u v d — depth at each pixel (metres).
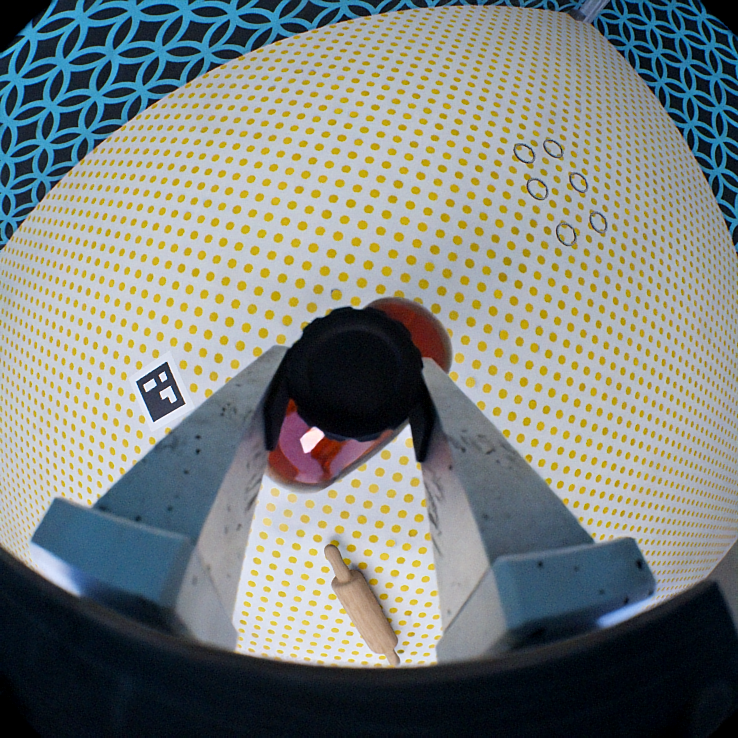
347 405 0.081
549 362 0.407
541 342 0.405
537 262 0.398
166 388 0.386
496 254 0.395
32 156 0.249
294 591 0.412
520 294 0.400
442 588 0.057
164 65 0.287
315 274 0.387
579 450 0.418
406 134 0.380
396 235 0.389
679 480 0.436
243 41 0.324
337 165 0.379
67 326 0.371
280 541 0.406
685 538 0.449
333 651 0.422
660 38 0.237
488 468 0.060
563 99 0.384
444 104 0.378
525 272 0.399
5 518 0.379
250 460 0.066
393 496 0.408
